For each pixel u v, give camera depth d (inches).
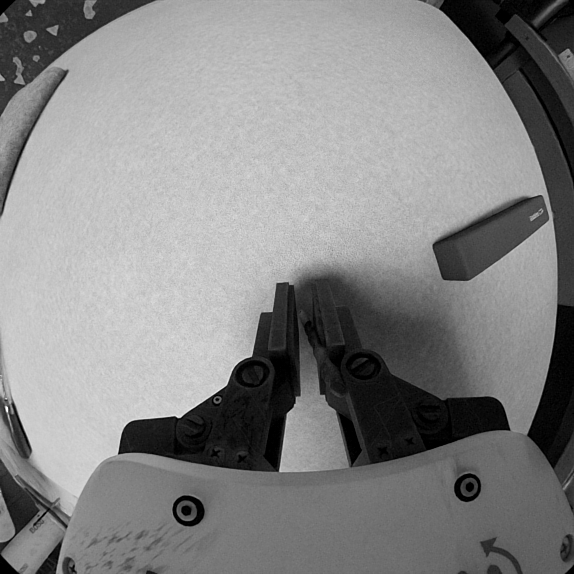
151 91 4.02
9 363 4.04
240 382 2.07
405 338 4.55
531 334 4.77
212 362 4.41
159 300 4.31
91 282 4.21
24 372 4.12
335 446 4.62
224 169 4.26
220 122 4.19
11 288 3.97
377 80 4.27
